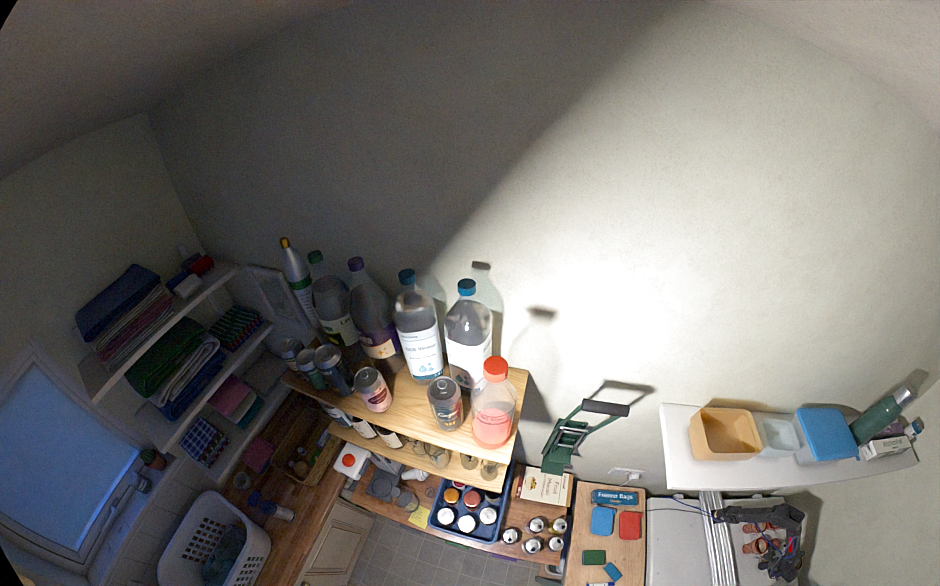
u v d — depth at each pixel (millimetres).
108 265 477
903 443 309
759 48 204
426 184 467
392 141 430
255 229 668
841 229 282
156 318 535
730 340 491
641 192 381
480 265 547
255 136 476
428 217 509
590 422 816
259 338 923
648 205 389
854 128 193
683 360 561
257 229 665
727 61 232
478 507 974
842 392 469
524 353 677
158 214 632
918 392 341
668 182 359
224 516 758
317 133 447
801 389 510
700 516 931
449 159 429
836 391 474
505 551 885
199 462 723
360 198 518
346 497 1293
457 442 557
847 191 246
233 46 316
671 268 440
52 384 297
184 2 122
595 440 890
